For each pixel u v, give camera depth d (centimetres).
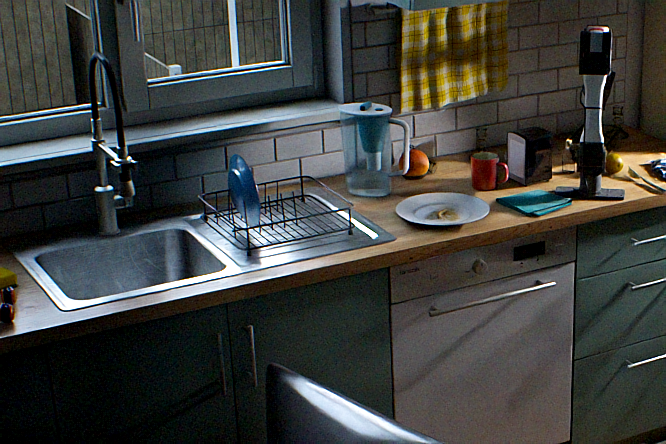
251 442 377.2
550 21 453.8
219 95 411.3
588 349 433.3
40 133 387.8
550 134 425.3
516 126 461.3
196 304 351.3
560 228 407.7
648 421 459.6
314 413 342.9
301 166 422.8
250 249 373.2
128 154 388.1
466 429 417.7
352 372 387.4
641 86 485.1
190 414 363.6
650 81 477.7
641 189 427.3
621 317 436.2
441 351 402.0
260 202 408.5
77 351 339.6
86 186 387.4
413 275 386.5
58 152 379.5
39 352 334.2
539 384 427.3
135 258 386.7
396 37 424.8
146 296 348.6
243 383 369.2
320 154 425.1
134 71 394.3
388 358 392.5
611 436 452.6
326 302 374.5
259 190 418.4
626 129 480.7
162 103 402.4
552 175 436.6
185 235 388.8
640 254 431.0
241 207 381.8
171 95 403.0
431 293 392.1
